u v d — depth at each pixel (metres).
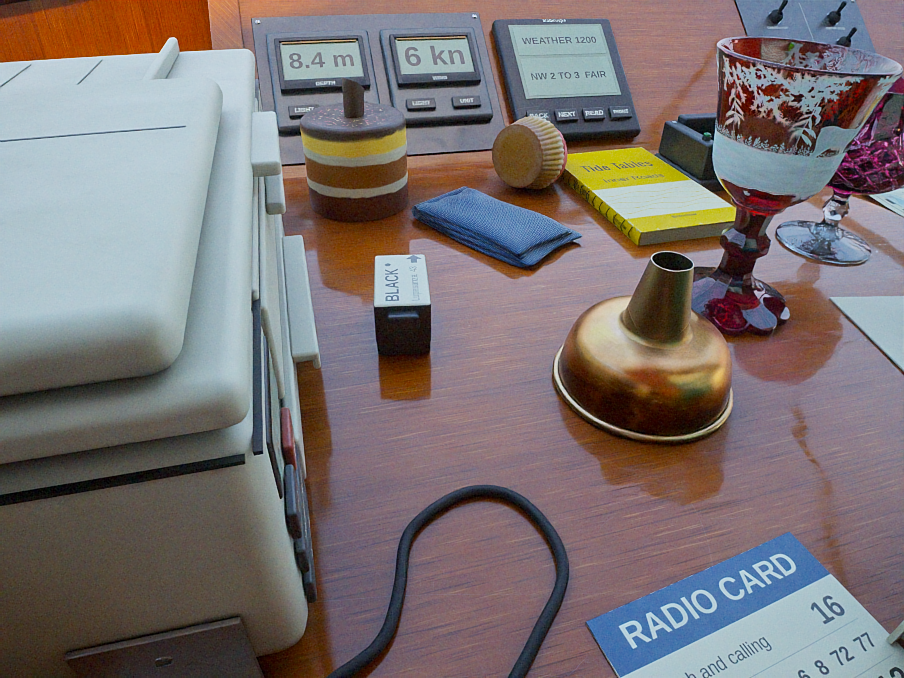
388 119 0.471
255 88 0.419
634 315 0.300
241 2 0.598
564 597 0.228
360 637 0.214
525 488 0.271
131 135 0.210
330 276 0.419
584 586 0.232
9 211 0.158
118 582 0.155
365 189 0.474
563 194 0.546
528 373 0.338
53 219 0.154
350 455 0.285
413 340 0.342
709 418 0.297
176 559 0.156
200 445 0.141
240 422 0.138
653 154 0.642
